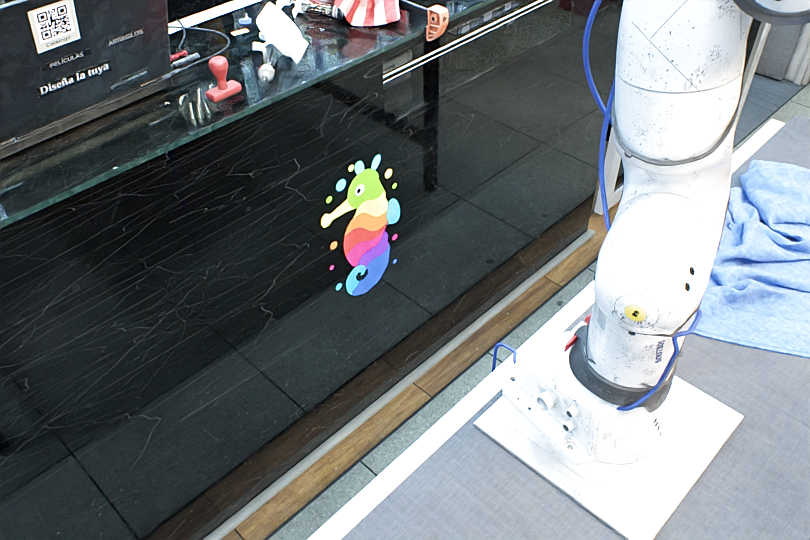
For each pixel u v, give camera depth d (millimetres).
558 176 2116
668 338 802
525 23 1785
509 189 1938
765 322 1145
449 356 2075
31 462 1194
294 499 1747
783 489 934
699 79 613
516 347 2098
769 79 3256
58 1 952
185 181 1149
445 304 1986
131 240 1127
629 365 847
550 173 2069
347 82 1305
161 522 1527
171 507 1527
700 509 915
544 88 1818
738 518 905
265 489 1762
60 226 1027
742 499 925
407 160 1547
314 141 1316
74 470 1273
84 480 1303
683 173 686
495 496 931
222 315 1359
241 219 1276
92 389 1214
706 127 642
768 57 3215
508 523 903
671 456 962
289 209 1354
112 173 1033
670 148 657
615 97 688
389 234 1630
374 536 892
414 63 1433
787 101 3116
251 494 1731
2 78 968
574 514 912
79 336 1143
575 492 924
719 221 754
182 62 1253
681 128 642
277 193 1310
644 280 681
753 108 3072
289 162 1295
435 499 929
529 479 949
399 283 1761
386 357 1889
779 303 1174
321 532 900
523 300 2239
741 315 1157
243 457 1632
